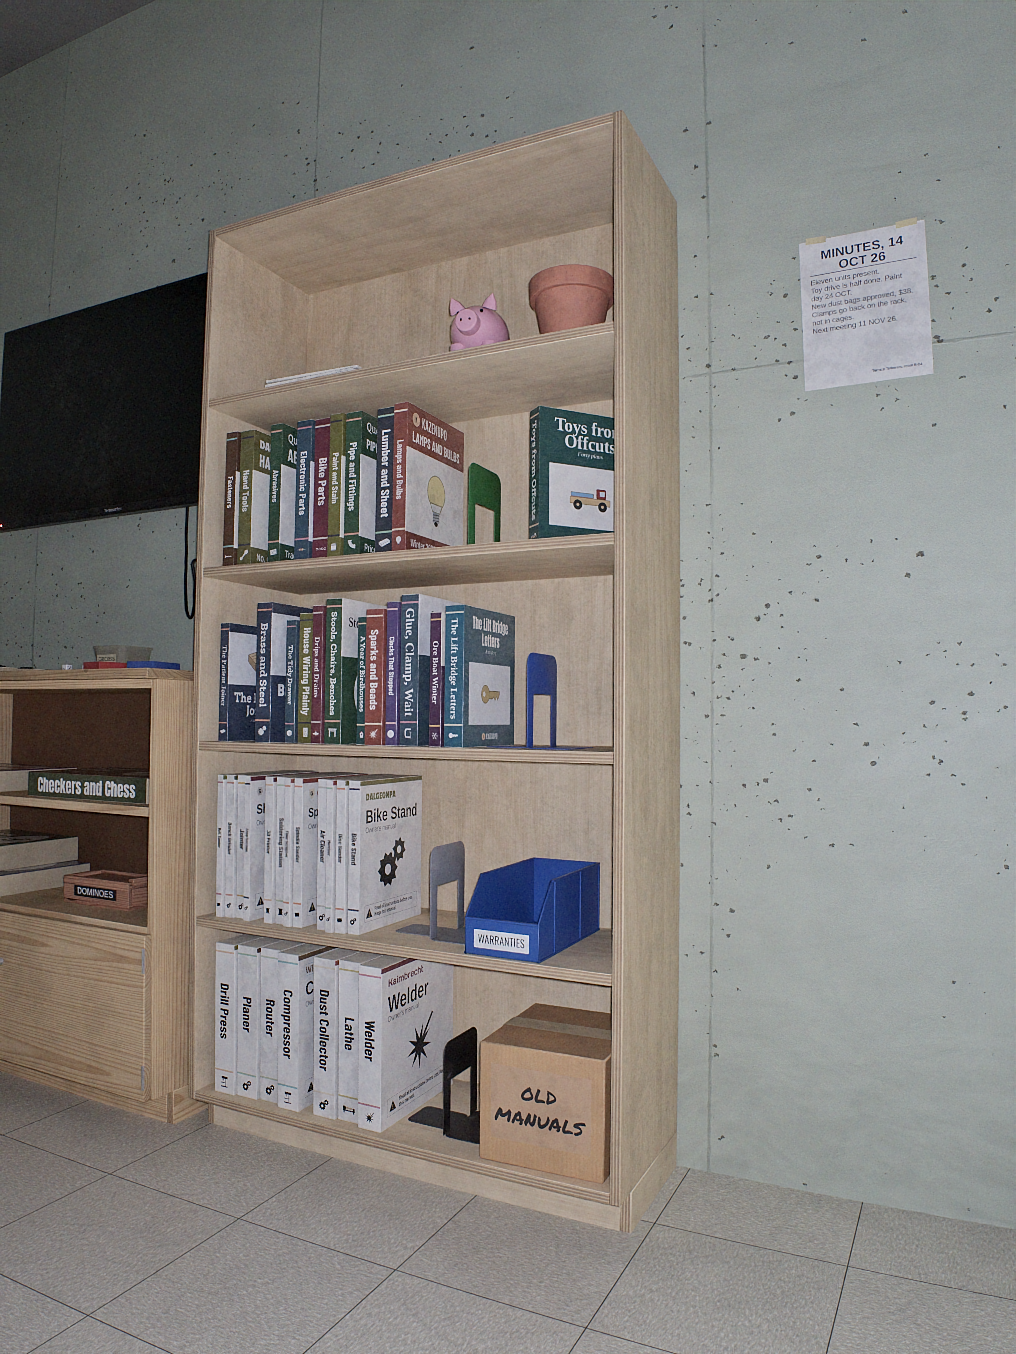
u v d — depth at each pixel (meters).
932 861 1.540
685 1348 1.182
